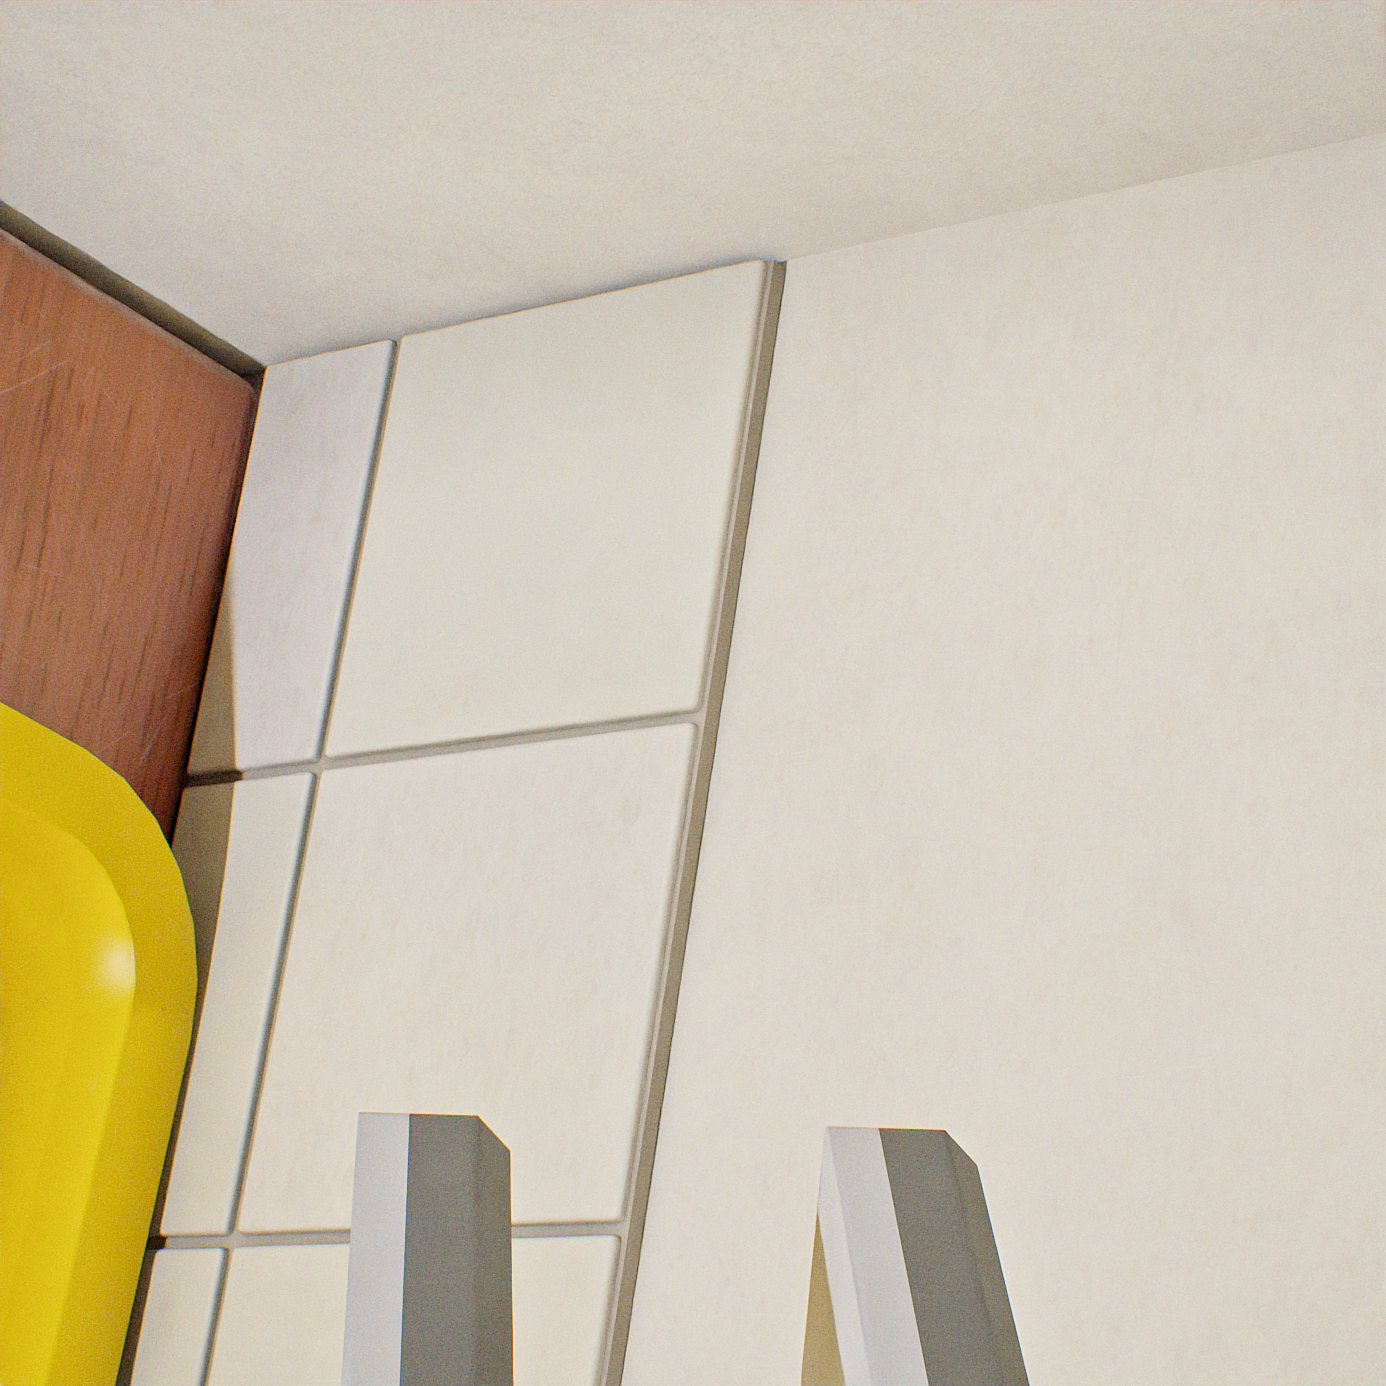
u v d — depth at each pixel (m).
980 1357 0.210
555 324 0.824
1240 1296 0.648
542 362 0.822
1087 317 0.745
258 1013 0.803
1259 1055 0.663
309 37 0.743
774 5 0.708
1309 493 0.699
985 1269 0.220
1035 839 0.708
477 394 0.831
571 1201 0.734
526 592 0.800
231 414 0.869
